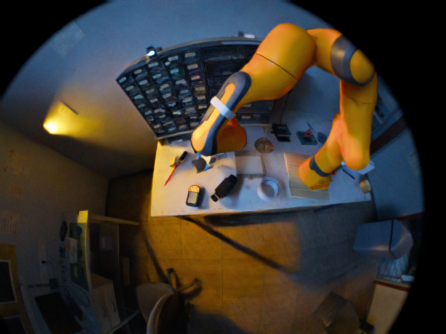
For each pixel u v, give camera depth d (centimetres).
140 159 134.2
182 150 71.6
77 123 61.0
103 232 140.1
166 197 67.3
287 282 103.7
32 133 40.4
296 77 11.4
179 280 128.8
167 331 44.9
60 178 90.1
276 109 65.1
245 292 112.0
